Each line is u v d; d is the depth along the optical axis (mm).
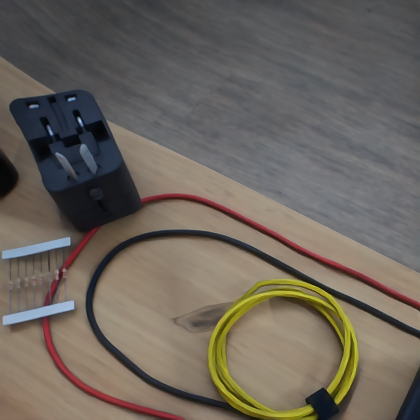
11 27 1454
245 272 248
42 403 214
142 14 1545
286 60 1499
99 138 241
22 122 230
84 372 221
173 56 1482
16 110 233
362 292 246
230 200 268
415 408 205
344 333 226
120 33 1505
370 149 1343
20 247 249
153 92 1409
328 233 261
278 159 1311
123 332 231
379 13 1613
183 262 249
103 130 241
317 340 234
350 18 1600
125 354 226
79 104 238
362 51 1535
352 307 242
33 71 1406
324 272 250
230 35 1538
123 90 1407
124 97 1395
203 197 268
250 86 1437
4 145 278
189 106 1388
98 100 1384
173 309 237
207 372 224
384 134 1373
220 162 1297
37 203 262
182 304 239
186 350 228
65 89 1392
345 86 1457
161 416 211
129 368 223
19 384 217
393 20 1601
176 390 216
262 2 1611
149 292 241
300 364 228
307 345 232
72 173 213
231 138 1337
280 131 1357
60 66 1426
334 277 249
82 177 218
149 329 232
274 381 224
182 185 271
